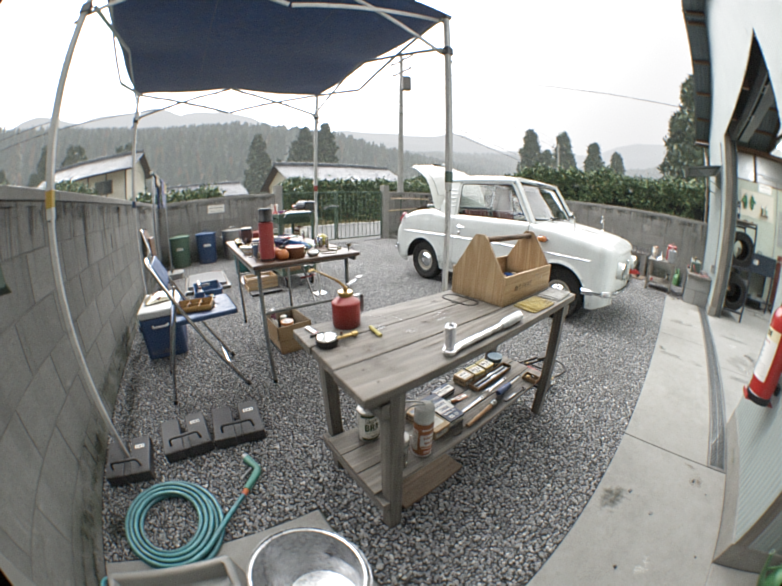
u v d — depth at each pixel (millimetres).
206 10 828
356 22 1249
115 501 579
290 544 541
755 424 494
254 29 1152
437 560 651
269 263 1365
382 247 6241
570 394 1449
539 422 1260
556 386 1530
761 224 2225
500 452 1107
